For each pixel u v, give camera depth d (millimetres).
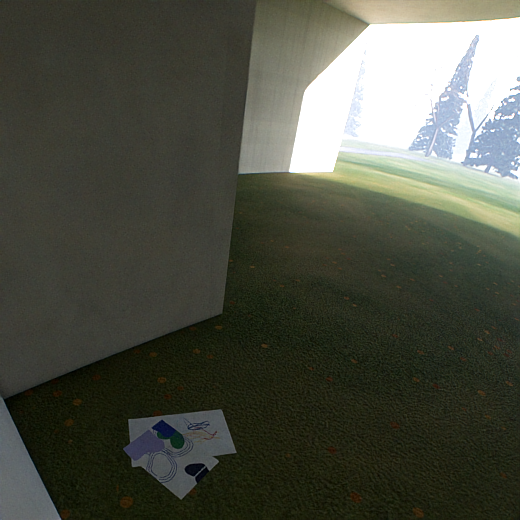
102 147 866
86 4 605
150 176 1012
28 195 837
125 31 688
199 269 1423
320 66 4563
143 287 1302
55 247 983
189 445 1132
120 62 736
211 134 1030
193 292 1494
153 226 1146
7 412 1092
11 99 663
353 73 4990
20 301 1026
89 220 992
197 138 1013
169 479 1037
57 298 1102
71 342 1258
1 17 543
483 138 20290
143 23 695
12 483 440
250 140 4868
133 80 785
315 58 4409
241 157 4999
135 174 979
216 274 1508
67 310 1157
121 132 867
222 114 1000
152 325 1471
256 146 5009
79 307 1180
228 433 1178
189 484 1028
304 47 4182
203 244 1343
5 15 544
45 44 621
